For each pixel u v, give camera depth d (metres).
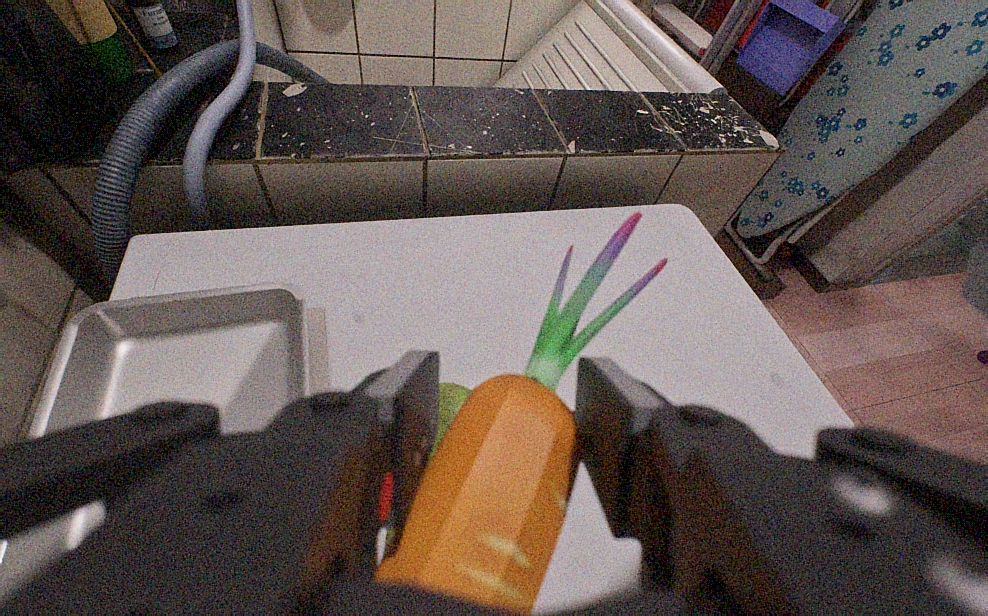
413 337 0.319
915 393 1.467
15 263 0.326
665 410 0.057
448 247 0.381
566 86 0.771
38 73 0.290
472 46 0.853
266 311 0.298
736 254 1.664
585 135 0.459
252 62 0.418
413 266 0.362
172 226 0.389
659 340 0.353
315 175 0.384
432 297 0.345
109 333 0.268
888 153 1.154
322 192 0.400
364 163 0.386
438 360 0.097
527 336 0.335
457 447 0.077
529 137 0.440
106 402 0.252
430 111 0.442
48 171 0.324
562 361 0.097
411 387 0.068
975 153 1.217
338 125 0.403
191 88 0.366
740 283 0.412
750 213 1.563
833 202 1.340
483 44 0.856
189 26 0.474
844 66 1.238
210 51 0.397
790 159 1.408
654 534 0.053
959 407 1.458
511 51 0.881
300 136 0.384
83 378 0.245
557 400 0.084
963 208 1.392
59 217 0.356
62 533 0.209
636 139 0.470
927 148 1.320
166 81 0.346
